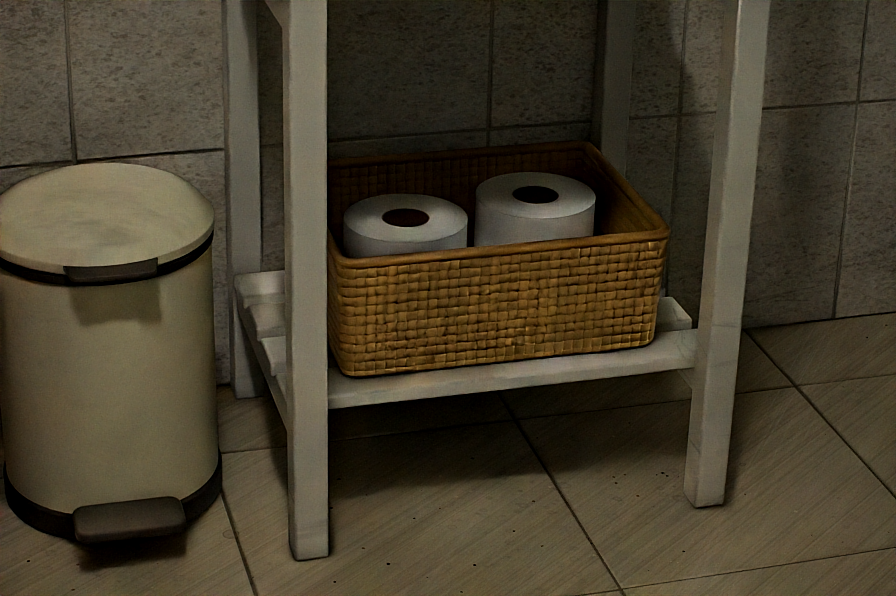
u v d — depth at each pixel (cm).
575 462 183.1
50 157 179.8
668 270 203.9
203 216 164.5
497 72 188.8
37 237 158.0
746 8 156.1
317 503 164.5
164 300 161.2
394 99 187.0
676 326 179.5
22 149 178.8
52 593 160.9
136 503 165.9
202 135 183.1
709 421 172.2
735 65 158.1
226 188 184.7
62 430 163.8
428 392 166.9
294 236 153.5
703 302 169.2
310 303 156.4
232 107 179.4
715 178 164.1
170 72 179.7
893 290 212.9
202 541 168.9
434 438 186.6
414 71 186.4
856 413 193.0
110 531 161.8
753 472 182.1
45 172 169.3
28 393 163.8
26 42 174.6
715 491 175.7
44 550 166.7
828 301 211.0
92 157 181.0
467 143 191.2
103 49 176.9
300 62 147.6
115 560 165.7
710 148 199.0
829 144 202.8
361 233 169.1
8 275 160.2
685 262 203.9
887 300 213.2
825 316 211.8
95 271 155.9
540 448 185.3
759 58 158.4
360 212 173.3
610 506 176.1
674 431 188.9
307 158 151.1
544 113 192.1
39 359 161.6
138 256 157.9
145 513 164.5
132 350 161.2
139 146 181.8
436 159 184.4
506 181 180.9
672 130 196.9
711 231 166.0
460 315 166.7
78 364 160.8
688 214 201.5
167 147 182.7
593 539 171.0
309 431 161.3
